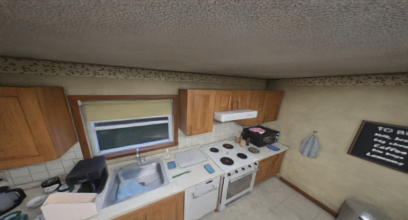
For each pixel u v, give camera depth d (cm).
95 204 84.5
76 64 99.1
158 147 150.4
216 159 155.1
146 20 32.7
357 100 128.6
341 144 141.7
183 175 126.0
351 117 133.2
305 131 172.3
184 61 84.5
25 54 75.8
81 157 118.5
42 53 72.1
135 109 131.3
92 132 120.9
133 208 91.3
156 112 142.7
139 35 42.6
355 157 133.0
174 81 140.1
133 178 136.0
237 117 140.1
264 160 175.4
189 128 130.3
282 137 201.8
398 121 108.9
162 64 98.3
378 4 24.5
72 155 114.6
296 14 28.4
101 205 92.5
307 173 174.3
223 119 130.7
